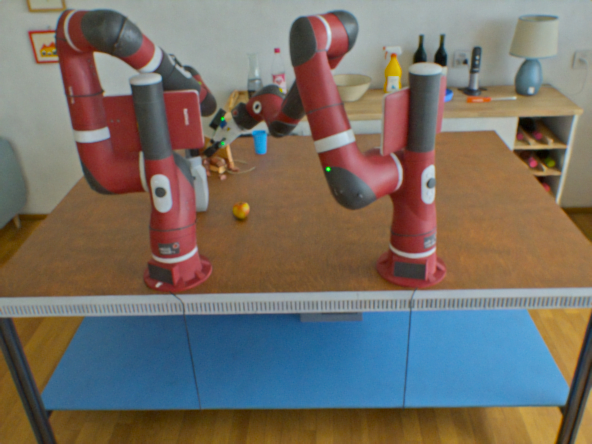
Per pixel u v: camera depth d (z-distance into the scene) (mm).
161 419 2179
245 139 2731
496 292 1574
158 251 1619
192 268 1669
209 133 3357
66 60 1451
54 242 1925
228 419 2165
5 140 3375
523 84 2890
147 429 2139
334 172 1436
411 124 1446
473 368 2026
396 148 1463
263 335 2235
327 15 1447
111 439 2105
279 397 1945
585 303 1558
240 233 1923
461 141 2584
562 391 1913
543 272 1643
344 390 1960
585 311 2640
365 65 3110
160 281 1666
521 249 1758
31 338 2642
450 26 2986
